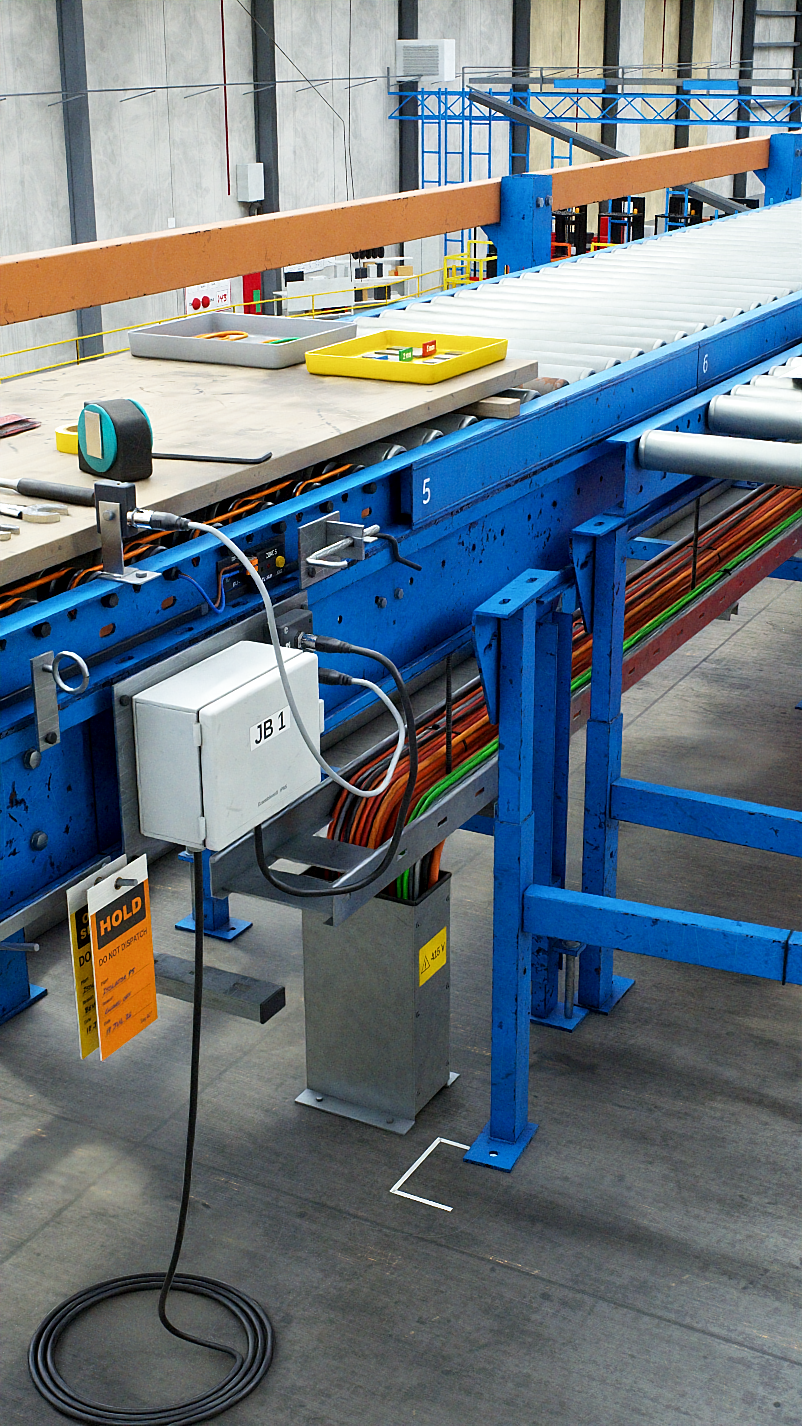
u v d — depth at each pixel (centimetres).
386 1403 174.2
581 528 216.8
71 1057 233.8
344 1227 200.1
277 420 181.5
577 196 382.5
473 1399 174.7
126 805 143.6
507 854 201.4
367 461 185.2
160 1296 175.8
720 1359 179.7
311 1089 225.7
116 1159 212.5
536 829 232.0
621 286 301.5
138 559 150.6
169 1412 172.2
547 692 224.7
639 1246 196.6
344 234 300.8
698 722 345.9
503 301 285.1
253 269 278.6
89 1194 206.1
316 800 215.9
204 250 266.3
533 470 207.3
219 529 156.8
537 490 216.3
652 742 336.3
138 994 145.3
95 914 138.3
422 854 207.8
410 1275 192.3
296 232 287.7
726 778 319.9
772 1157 212.1
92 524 143.4
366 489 178.3
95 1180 208.6
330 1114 221.2
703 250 352.9
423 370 198.6
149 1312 186.9
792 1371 178.0
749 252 348.7
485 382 202.0
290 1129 218.2
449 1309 187.1
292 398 192.4
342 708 176.8
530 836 203.3
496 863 202.4
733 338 263.3
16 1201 204.9
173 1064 232.1
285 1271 193.0
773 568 316.8
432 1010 218.1
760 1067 230.6
